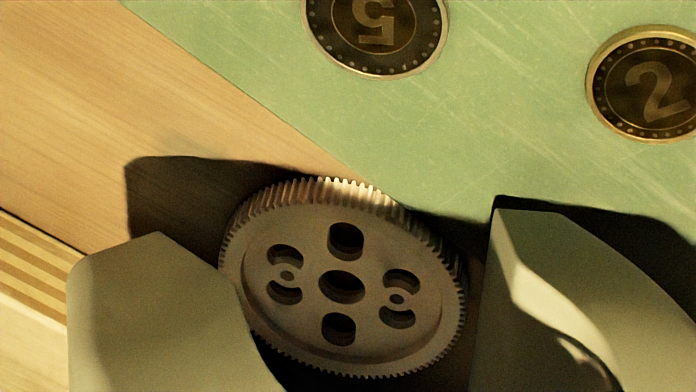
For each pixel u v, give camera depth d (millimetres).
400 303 270
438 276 259
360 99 233
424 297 267
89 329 194
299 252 271
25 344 281
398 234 252
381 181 247
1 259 275
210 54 233
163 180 264
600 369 194
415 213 251
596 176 235
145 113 252
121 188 268
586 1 209
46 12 239
